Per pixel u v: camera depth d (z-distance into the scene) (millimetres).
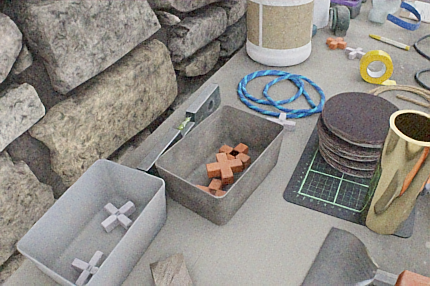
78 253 401
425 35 830
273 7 660
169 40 786
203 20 814
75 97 561
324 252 386
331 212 433
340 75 711
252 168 419
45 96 517
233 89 685
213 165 472
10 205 456
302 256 389
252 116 499
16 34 394
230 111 521
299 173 492
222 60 1019
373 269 345
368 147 455
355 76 706
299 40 710
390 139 333
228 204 401
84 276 359
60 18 450
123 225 424
